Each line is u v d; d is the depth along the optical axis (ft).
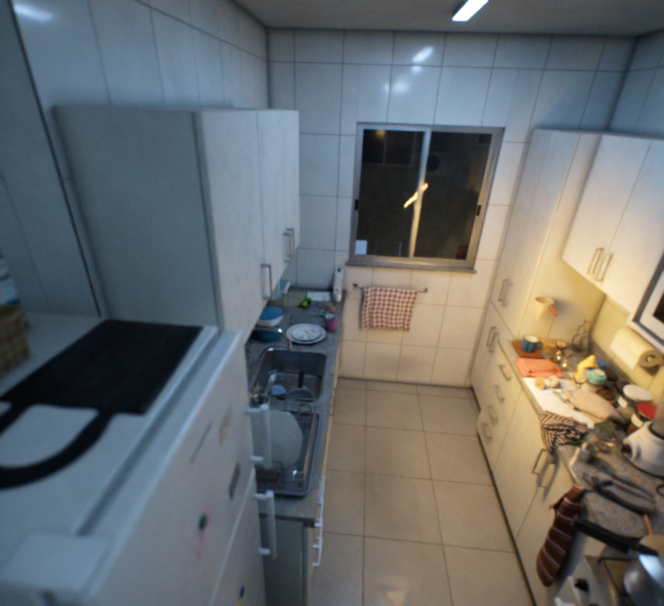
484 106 8.066
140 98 3.711
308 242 9.837
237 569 3.460
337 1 5.678
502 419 7.996
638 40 7.289
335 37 7.744
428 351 11.043
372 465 8.912
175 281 3.258
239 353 3.025
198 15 4.785
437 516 7.844
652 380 6.370
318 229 9.652
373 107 8.267
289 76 8.141
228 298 3.463
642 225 5.322
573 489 5.135
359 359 11.399
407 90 8.060
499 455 8.015
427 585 6.701
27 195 2.915
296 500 4.798
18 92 2.576
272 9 6.288
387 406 10.694
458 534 7.525
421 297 10.266
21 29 2.414
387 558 7.082
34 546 1.504
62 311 3.394
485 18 6.368
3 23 2.395
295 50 7.911
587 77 7.666
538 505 6.282
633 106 7.297
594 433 5.971
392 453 9.241
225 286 3.361
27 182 2.866
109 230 3.093
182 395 2.385
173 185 2.874
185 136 2.702
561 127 8.114
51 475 1.834
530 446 6.700
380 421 10.172
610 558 4.363
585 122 8.030
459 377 11.368
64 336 2.905
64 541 1.524
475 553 7.213
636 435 5.463
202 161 2.778
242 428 3.275
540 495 6.242
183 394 2.392
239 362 3.043
